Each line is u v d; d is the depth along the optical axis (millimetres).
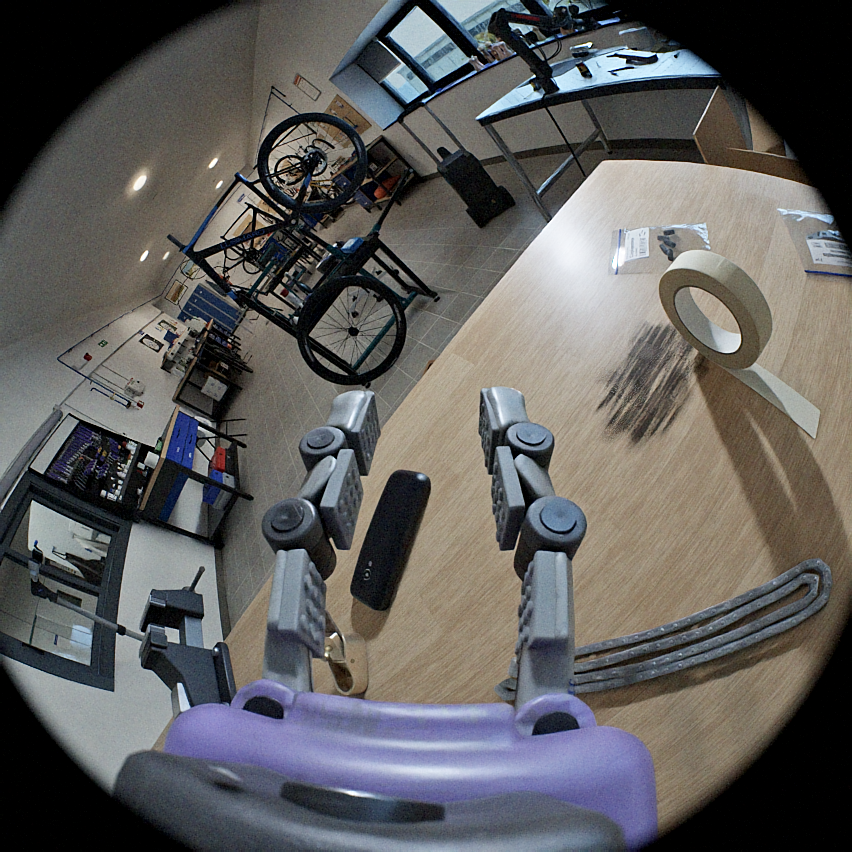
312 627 55
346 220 5805
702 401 177
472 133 2455
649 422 200
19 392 1834
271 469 2739
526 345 305
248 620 420
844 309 98
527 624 53
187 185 4308
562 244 329
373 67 2426
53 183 1216
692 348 192
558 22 565
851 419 90
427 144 3018
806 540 98
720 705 94
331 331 3188
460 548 260
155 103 1660
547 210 1667
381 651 260
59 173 1202
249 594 2167
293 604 53
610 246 281
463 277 2076
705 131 208
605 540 190
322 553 71
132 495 2412
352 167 3875
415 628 251
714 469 157
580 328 271
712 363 178
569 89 773
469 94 1950
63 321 2996
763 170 173
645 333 225
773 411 137
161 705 1231
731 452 152
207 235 7732
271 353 4475
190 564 2410
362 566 298
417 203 3492
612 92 647
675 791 78
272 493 2538
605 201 310
